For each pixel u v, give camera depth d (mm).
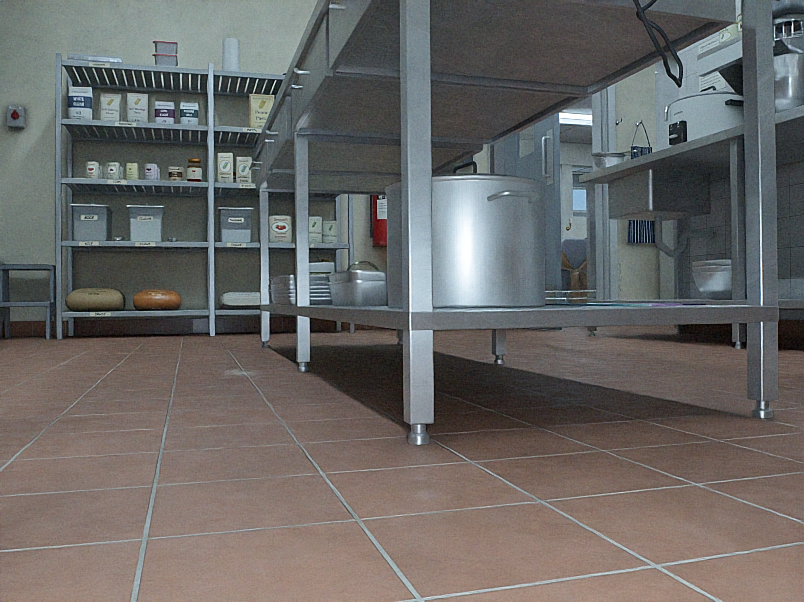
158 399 1591
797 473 864
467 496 791
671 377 1925
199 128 4410
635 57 1513
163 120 4456
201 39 4857
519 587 538
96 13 4663
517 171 5154
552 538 647
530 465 934
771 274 1263
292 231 5038
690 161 3405
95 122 4237
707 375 1960
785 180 3470
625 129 5807
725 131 2916
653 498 771
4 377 2069
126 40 4718
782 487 803
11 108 4465
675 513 715
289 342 3706
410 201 1071
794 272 3426
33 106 4556
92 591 532
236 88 4799
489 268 1294
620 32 1368
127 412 1406
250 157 4659
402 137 1095
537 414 1343
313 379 1973
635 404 1450
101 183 4248
